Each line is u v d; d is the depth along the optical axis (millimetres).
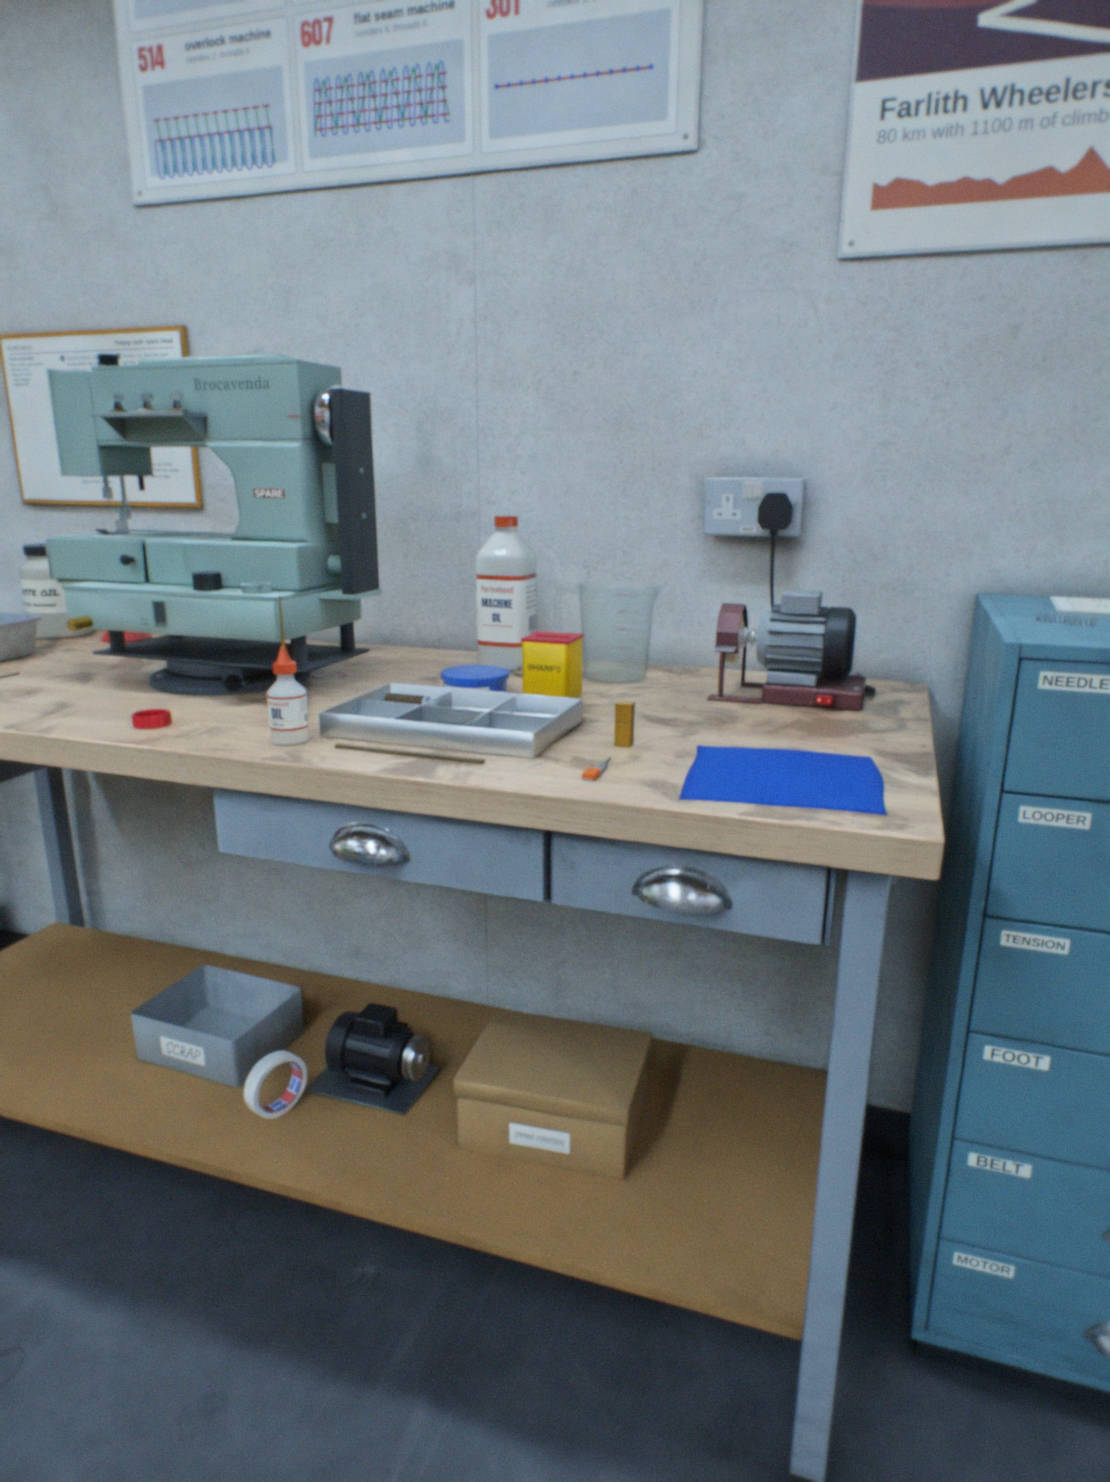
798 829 893
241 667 1388
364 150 1548
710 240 1423
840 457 1442
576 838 1003
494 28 1437
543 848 1020
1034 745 1042
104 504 1892
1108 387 1309
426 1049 1564
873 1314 1393
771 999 1713
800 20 1314
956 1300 1249
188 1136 1457
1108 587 1372
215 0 1563
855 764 1068
